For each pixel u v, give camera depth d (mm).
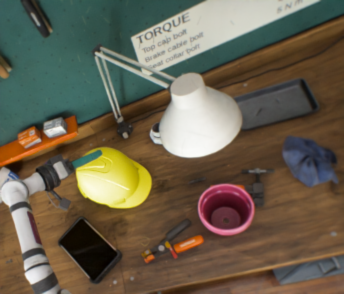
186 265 871
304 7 866
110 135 1204
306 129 890
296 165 836
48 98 1043
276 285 1491
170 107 555
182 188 977
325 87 919
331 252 740
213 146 536
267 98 982
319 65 956
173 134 562
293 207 817
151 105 1138
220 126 523
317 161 804
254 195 857
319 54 972
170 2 800
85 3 772
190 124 529
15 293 1079
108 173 938
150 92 1084
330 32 950
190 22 859
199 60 985
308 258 755
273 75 1010
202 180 960
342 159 816
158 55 946
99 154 759
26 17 783
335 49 956
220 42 934
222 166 951
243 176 910
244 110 999
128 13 811
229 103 536
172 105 546
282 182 856
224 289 1580
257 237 824
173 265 887
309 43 977
